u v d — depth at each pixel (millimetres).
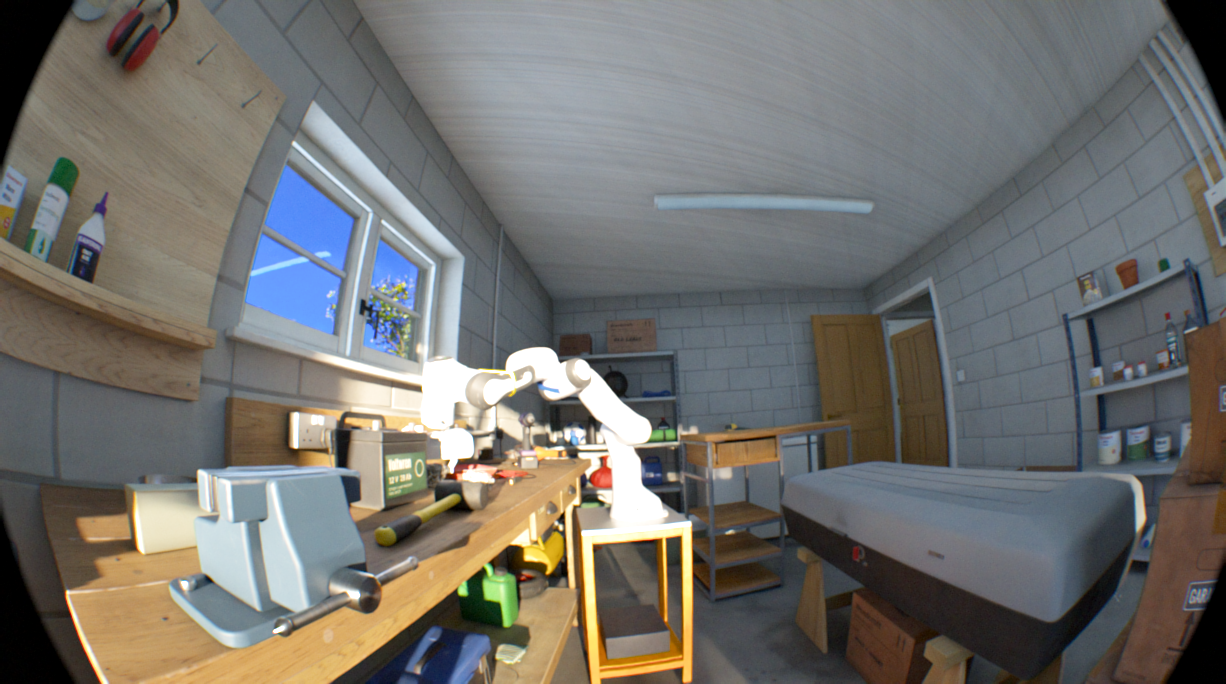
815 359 3746
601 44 1156
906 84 1154
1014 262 1680
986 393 2033
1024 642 270
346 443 617
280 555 161
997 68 850
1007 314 1801
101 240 180
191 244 422
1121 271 686
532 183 2026
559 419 3753
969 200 1921
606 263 3178
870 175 1873
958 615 481
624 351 3475
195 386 441
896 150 1610
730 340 3845
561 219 2442
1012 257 1693
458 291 1862
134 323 258
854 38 1001
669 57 1222
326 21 669
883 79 1166
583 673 1199
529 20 1020
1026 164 1365
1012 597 345
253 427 574
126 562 97
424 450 791
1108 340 907
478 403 930
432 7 883
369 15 830
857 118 1440
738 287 3839
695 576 2239
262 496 166
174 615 93
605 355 3406
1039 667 213
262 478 171
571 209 2329
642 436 1347
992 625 370
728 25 1053
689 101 1460
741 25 1046
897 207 2176
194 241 429
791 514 1538
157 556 145
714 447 2014
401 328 12498
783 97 1389
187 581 125
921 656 650
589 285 3665
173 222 366
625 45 1165
